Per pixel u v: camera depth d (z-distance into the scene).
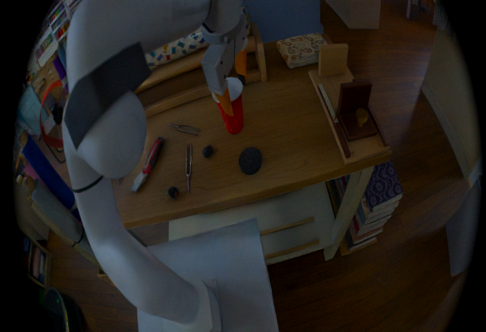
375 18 2.142
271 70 0.732
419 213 1.157
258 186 0.538
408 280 0.990
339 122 0.569
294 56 0.706
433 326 0.779
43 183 0.542
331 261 1.175
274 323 0.467
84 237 0.692
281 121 0.619
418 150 1.371
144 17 0.173
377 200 0.769
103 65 0.149
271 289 1.125
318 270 1.167
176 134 0.665
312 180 0.536
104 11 0.132
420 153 1.356
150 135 0.687
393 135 1.478
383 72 1.827
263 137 0.603
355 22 2.197
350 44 2.091
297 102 0.644
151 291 0.277
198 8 0.236
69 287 1.289
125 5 0.150
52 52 2.271
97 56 0.141
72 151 0.226
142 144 0.221
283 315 1.088
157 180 0.597
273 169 0.553
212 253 0.572
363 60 1.939
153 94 0.794
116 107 0.179
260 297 0.502
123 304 1.213
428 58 1.901
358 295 1.047
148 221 0.558
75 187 0.258
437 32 1.153
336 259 1.173
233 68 0.771
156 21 0.189
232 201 0.545
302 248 1.013
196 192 0.558
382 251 1.124
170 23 0.210
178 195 0.563
